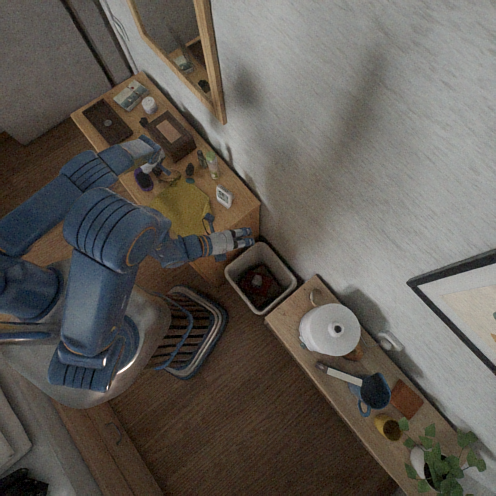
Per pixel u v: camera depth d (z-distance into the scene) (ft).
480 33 1.012
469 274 1.744
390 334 3.474
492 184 1.321
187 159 4.442
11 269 2.251
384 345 3.527
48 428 4.593
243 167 4.035
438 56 1.165
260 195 4.221
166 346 4.082
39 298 2.330
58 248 7.244
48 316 2.400
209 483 5.824
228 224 4.138
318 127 2.091
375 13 1.257
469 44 1.057
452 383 3.016
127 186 4.326
